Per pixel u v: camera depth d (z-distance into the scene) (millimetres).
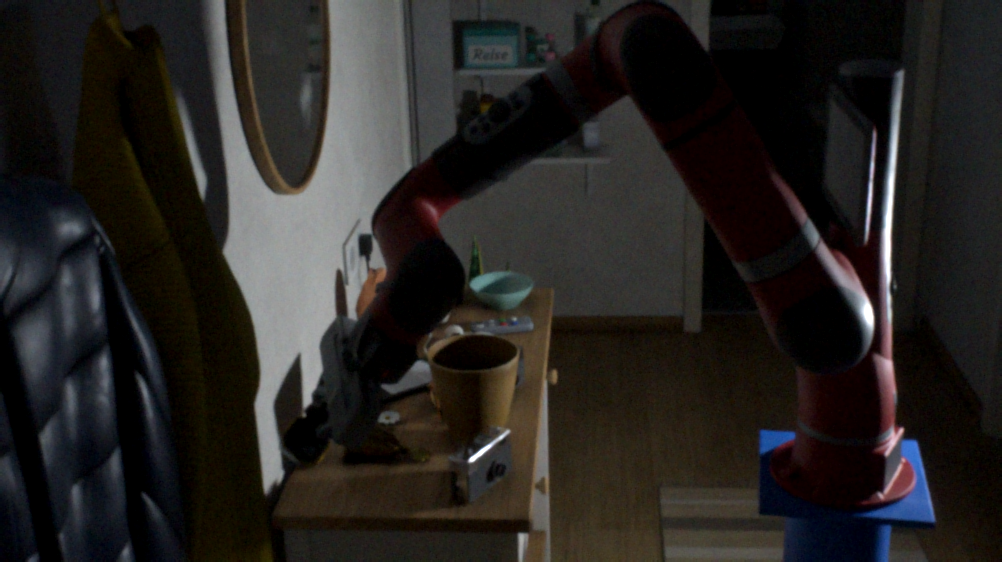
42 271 801
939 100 4056
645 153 4209
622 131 4190
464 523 1778
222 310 1106
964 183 3854
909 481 1765
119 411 963
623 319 4417
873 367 1701
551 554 3104
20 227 786
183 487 1078
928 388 3912
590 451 3603
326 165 2229
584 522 3240
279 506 1828
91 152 1013
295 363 2000
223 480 1147
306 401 2074
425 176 1619
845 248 1659
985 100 3642
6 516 749
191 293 1088
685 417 3785
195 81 1510
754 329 4410
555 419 3804
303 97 1987
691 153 1426
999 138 3515
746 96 5829
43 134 1098
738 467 3483
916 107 4055
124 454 968
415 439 2012
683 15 4035
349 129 2434
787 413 3785
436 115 4055
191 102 1495
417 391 2175
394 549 1831
